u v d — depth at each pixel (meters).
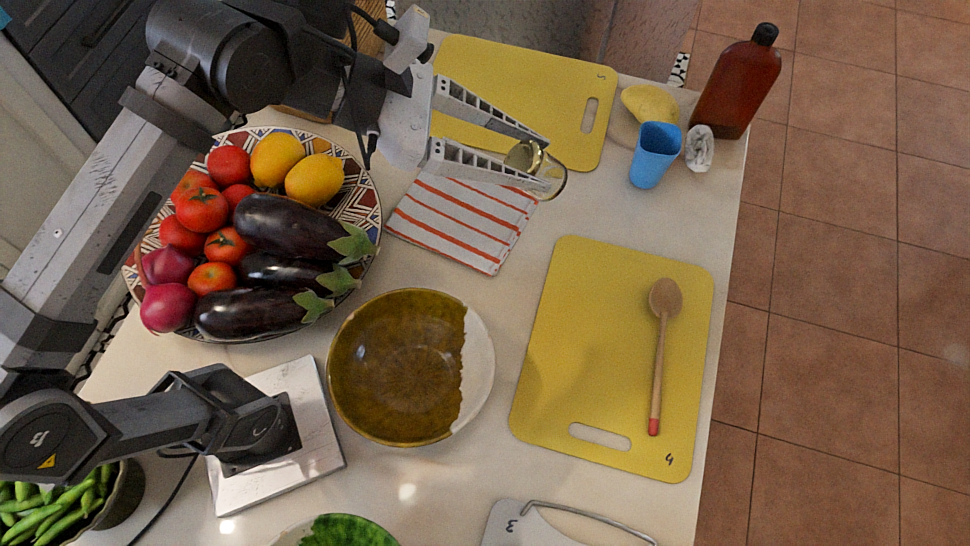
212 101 0.402
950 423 1.802
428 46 0.455
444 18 1.727
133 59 1.673
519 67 1.095
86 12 1.482
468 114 0.553
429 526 0.752
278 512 0.754
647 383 0.838
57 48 1.434
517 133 0.572
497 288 0.901
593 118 1.053
